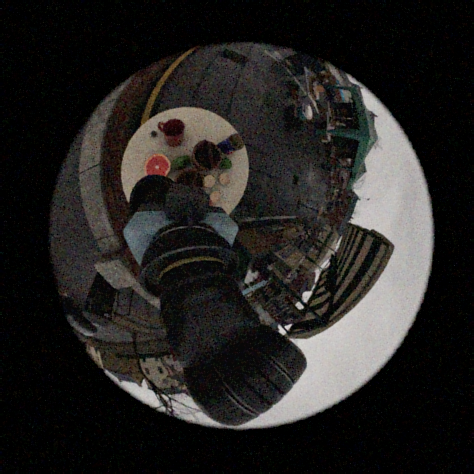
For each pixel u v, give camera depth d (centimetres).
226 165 34.6
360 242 51.6
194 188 6.4
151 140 13.7
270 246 152.1
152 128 10.5
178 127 15.2
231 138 28.3
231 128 27.4
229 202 52.1
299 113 71.8
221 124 24.1
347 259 78.0
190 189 5.8
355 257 54.0
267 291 105.1
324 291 116.4
